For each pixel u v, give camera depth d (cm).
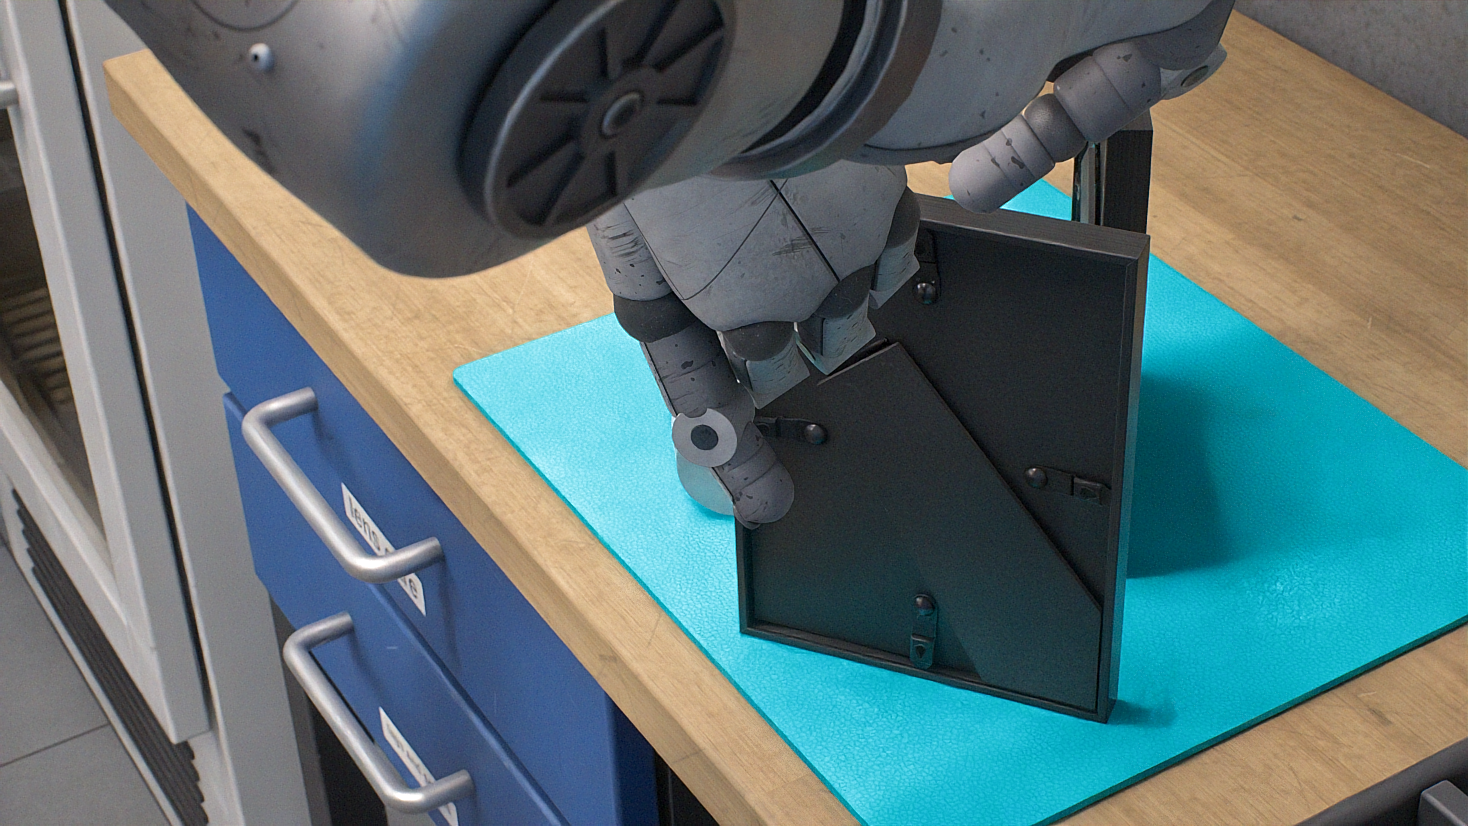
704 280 62.8
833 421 82.9
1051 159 53.0
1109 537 80.3
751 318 63.4
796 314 63.7
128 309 146.0
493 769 113.2
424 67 29.7
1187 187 115.0
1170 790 82.8
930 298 78.2
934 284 78.1
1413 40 121.7
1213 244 110.9
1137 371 77.5
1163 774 83.4
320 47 30.0
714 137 35.7
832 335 66.5
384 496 114.1
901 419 81.1
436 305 109.0
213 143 121.8
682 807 101.1
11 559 233.4
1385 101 121.1
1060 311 76.8
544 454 98.9
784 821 82.3
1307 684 86.3
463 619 109.5
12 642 223.4
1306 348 103.9
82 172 139.2
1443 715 85.3
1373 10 123.5
